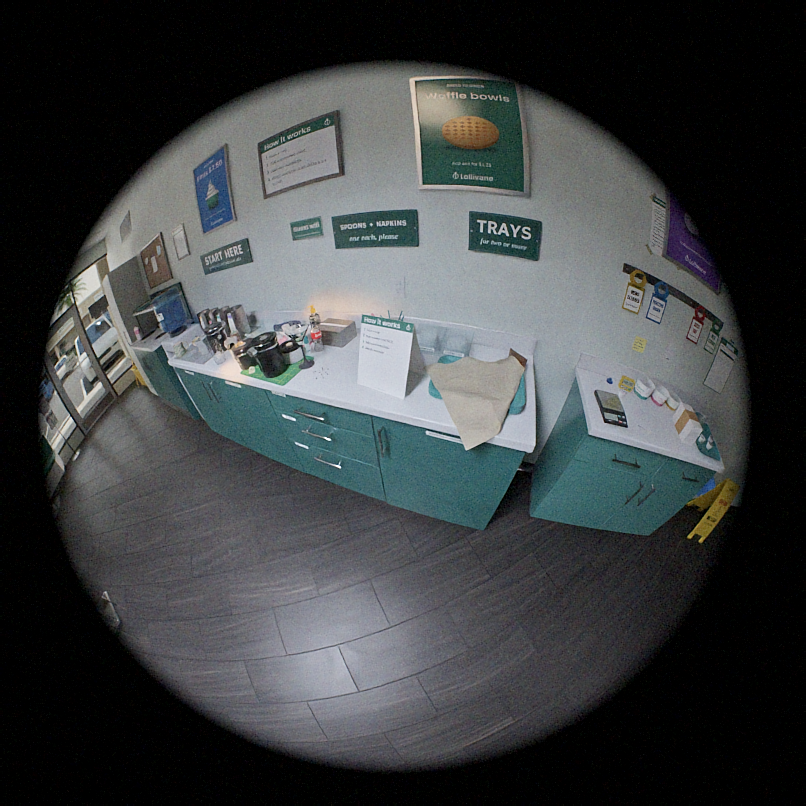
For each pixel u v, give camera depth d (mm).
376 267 1171
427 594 1210
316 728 589
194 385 1587
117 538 1258
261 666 854
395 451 1128
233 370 1241
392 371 955
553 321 1017
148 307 1751
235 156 803
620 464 874
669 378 845
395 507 1619
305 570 1326
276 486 1759
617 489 968
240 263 1381
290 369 1179
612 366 986
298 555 1394
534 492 1441
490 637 987
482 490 1092
